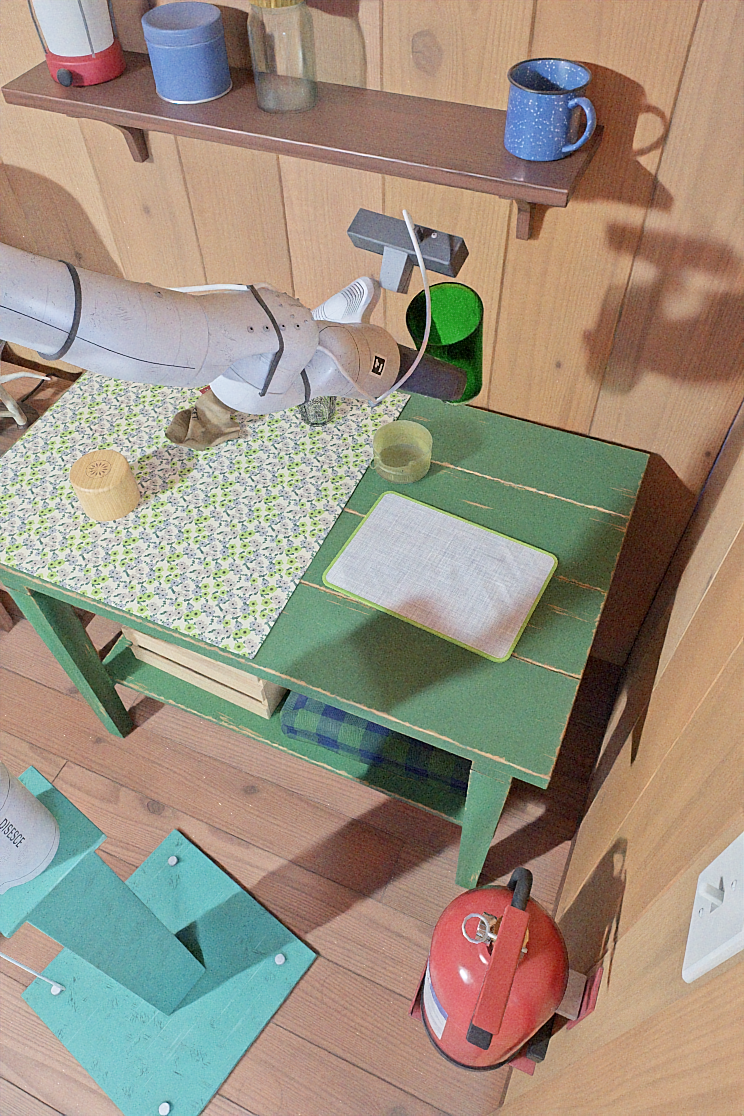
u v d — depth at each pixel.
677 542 1.443
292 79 1.081
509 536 1.194
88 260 1.525
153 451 1.324
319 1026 1.466
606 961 0.788
